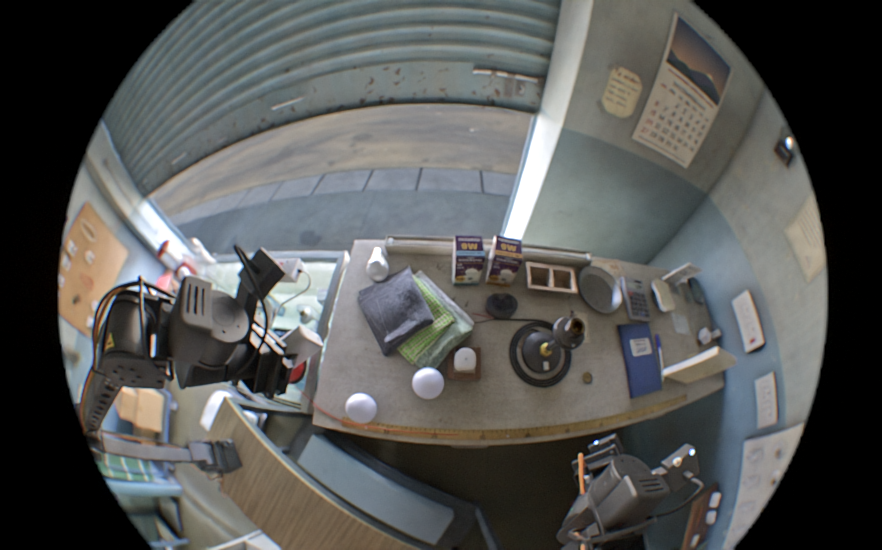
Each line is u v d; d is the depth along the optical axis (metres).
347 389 0.466
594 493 0.145
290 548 0.300
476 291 0.589
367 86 0.611
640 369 0.470
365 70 0.551
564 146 0.572
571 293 0.591
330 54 0.469
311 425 1.033
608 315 0.559
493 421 0.440
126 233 0.630
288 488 0.412
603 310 0.556
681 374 0.413
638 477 0.115
